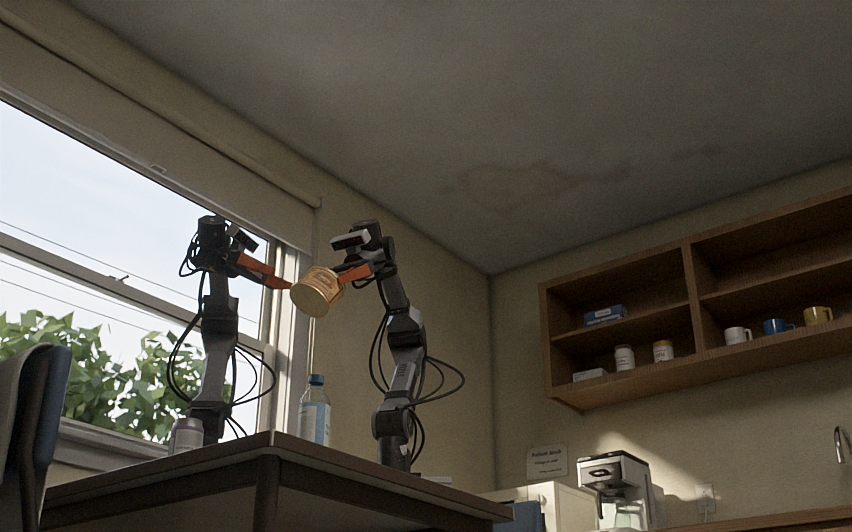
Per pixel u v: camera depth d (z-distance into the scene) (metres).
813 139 3.625
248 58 3.183
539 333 4.385
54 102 2.745
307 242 3.536
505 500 3.643
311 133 3.584
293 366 3.303
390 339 2.175
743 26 3.041
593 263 4.339
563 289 4.116
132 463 2.641
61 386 1.336
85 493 1.750
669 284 4.033
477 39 3.097
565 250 4.462
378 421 1.952
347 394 3.532
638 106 3.431
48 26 2.850
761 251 3.791
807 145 3.662
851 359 3.438
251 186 3.362
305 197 3.553
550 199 4.032
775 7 2.961
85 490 1.730
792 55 3.173
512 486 4.163
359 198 3.964
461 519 1.892
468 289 4.508
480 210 4.117
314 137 3.608
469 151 3.697
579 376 3.883
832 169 3.764
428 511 1.809
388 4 2.947
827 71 3.250
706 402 3.733
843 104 3.422
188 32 3.064
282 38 3.091
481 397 4.326
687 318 3.747
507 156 3.729
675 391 3.836
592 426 4.020
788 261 3.729
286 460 1.530
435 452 3.899
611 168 3.810
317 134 3.590
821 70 3.245
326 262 3.653
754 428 3.571
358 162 3.768
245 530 2.077
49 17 2.863
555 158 3.743
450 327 4.275
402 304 2.120
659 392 3.857
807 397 3.488
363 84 3.312
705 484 3.604
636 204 4.072
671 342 3.720
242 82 3.301
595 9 2.969
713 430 3.671
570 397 3.914
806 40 3.104
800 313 3.618
